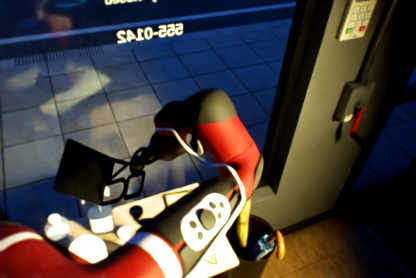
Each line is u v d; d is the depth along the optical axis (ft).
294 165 5.623
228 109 2.174
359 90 4.742
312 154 5.640
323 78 4.557
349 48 4.398
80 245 3.433
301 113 4.834
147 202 4.382
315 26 4.160
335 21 4.006
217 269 3.823
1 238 1.379
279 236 4.059
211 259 3.901
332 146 5.744
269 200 6.005
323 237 7.209
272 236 4.253
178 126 2.304
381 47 4.651
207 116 2.126
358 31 4.142
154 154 2.630
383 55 4.778
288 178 5.804
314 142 5.439
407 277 6.716
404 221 7.622
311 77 4.446
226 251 3.984
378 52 4.691
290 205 6.453
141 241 1.506
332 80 4.660
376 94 5.314
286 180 5.818
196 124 2.157
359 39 4.370
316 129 5.236
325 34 4.070
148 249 1.472
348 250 7.036
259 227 5.722
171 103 2.492
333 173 6.363
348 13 3.904
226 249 4.001
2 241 1.367
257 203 5.898
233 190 1.951
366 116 5.595
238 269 5.348
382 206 7.894
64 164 2.965
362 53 4.566
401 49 4.861
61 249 1.845
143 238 1.523
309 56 4.382
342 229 7.380
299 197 6.401
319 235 7.236
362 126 5.740
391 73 5.128
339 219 7.556
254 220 5.682
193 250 1.590
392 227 7.487
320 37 4.126
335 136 5.586
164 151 2.550
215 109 2.129
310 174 6.029
